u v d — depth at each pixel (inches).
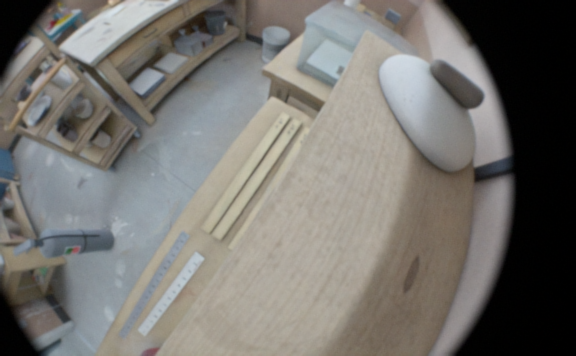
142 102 51.05
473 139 4.32
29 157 54.86
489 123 5.06
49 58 28.56
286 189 5.00
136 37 31.56
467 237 4.58
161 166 54.42
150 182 53.03
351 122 5.67
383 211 4.88
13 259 24.94
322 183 5.07
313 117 37.48
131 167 54.18
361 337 3.83
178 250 16.86
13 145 54.78
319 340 3.87
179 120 58.80
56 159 54.66
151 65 56.03
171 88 56.39
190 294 15.77
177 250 16.85
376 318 3.98
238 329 3.99
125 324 14.25
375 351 3.64
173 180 53.35
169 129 57.86
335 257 4.53
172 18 35.60
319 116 5.71
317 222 4.78
